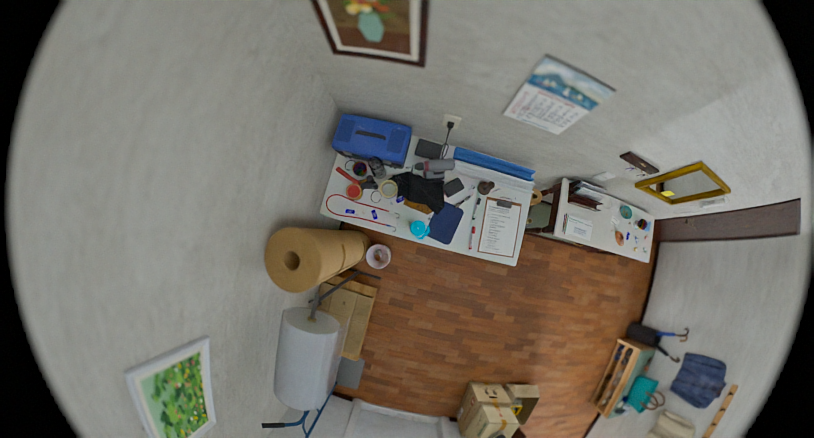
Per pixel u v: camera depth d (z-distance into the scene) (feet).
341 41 2.393
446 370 6.469
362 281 6.796
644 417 3.657
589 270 6.763
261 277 3.202
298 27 2.222
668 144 2.022
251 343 3.034
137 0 0.428
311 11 1.946
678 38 0.797
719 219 2.645
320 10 1.880
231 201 2.273
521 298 6.703
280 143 2.960
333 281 5.768
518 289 6.736
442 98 3.265
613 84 1.751
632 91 1.678
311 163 4.068
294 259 3.336
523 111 2.887
